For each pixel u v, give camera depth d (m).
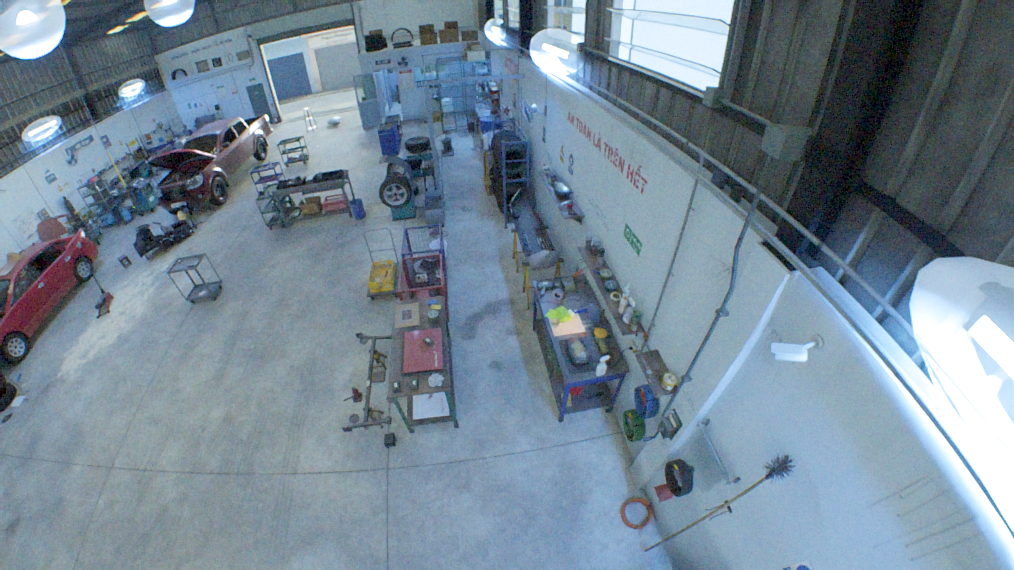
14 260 4.445
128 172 9.892
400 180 6.431
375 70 11.582
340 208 7.433
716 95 1.797
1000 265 0.595
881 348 0.937
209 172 7.899
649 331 2.923
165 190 7.310
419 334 3.805
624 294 3.192
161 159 7.316
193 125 13.875
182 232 7.186
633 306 2.989
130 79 10.203
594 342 3.694
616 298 3.377
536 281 4.440
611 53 3.109
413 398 3.983
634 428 3.166
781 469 1.421
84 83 7.819
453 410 3.631
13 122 5.424
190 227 7.338
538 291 4.304
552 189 4.792
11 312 4.100
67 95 7.214
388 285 5.518
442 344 3.727
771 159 1.321
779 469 1.433
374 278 5.656
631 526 2.939
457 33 11.378
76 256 5.745
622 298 3.146
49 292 5.039
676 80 2.156
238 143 9.309
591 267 3.735
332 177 6.867
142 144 11.116
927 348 0.778
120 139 9.887
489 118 9.592
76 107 7.798
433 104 12.799
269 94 13.963
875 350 0.978
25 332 4.366
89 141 8.407
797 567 1.295
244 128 9.956
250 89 13.628
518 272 5.914
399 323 3.964
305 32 12.619
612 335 3.754
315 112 15.601
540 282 4.302
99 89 8.703
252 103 14.055
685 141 2.048
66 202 7.493
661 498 2.663
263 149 10.956
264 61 13.014
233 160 9.033
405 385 3.355
